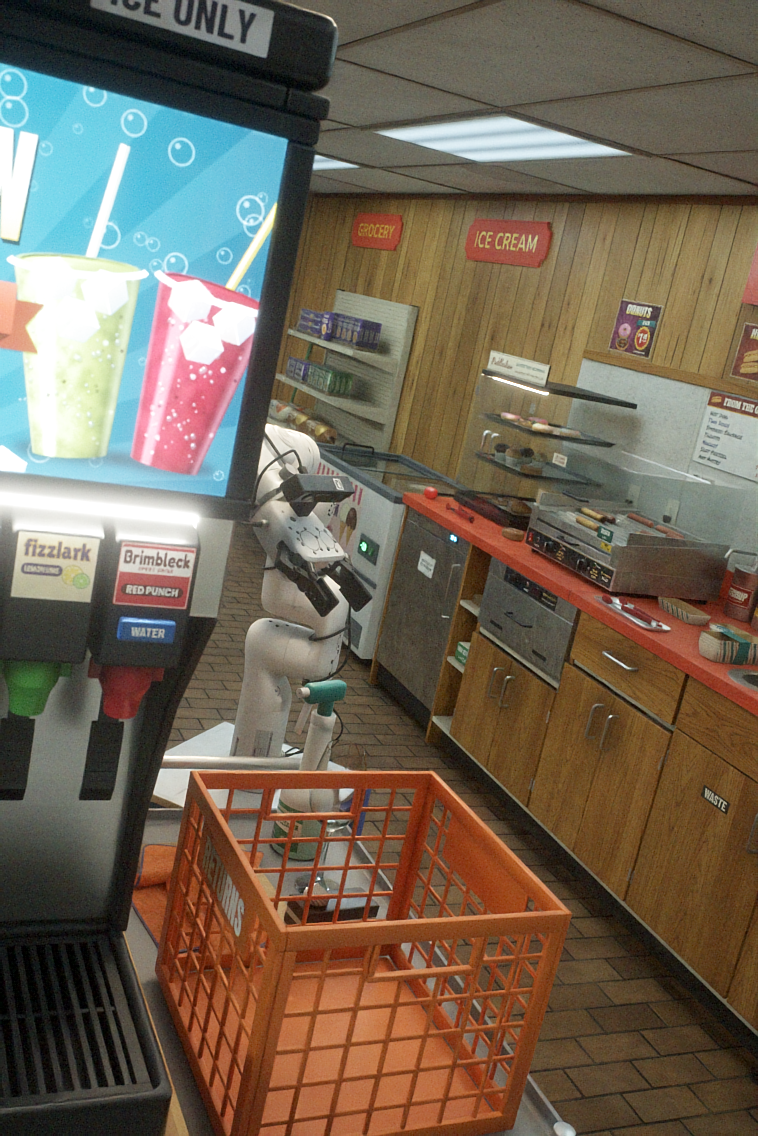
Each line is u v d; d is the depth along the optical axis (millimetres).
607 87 2918
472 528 4439
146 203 778
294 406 7617
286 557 1390
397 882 1488
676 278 4555
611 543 3786
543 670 3875
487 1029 1183
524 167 4726
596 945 3322
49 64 725
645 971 3239
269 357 838
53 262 766
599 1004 3030
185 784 2043
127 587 859
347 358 7491
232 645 5264
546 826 3741
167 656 894
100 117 751
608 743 3483
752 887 2893
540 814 3779
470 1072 1315
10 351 772
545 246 5446
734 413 4159
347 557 1507
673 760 3207
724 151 3443
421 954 1444
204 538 891
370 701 4917
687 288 4488
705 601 3929
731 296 4253
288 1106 1203
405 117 4085
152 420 823
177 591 876
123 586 858
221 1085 1213
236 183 797
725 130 3141
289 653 2008
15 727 933
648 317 4691
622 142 3663
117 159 762
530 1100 1300
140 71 749
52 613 843
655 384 4604
